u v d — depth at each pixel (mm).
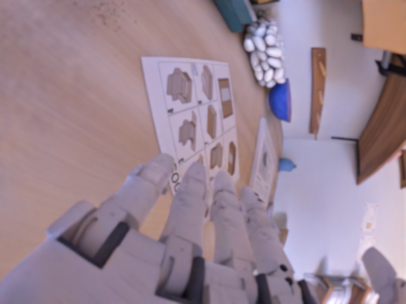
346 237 515
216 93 202
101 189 95
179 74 144
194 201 62
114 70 93
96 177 92
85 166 85
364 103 411
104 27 78
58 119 69
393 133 253
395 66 138
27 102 51
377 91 322
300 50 391
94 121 88
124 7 84
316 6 227
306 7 247
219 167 225
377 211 450
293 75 499
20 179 51
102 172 96
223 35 211
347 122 560
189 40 151
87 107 83
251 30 267
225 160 239
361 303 188
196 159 179
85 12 63
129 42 97
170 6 120
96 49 79
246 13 183
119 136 104
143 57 109
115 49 90
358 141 604
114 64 92
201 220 55
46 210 63
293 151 868
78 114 79
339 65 354
